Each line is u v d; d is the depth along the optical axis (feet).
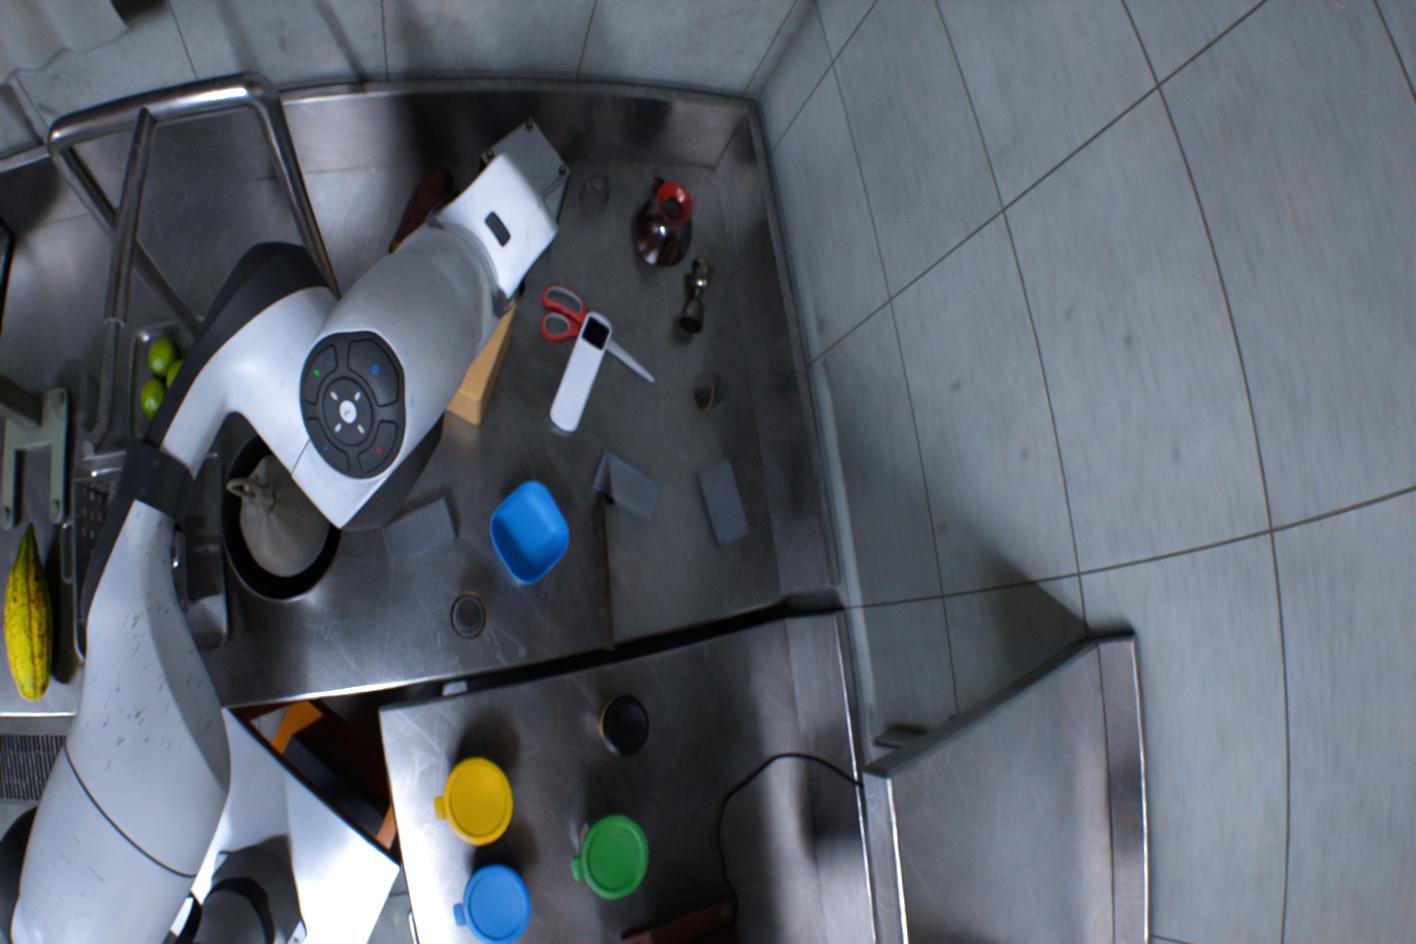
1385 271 0.703
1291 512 0.978
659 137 3.235
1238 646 1.113
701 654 2.992
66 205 1.896
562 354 3.007
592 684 2.756
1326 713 0.857
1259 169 0.979
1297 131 0.863
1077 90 1.459
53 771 0.600
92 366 1.980
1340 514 0.851
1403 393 0.686
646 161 3.406
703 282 3.267
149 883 0.652
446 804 2.211
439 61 2.445
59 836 0.544
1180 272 1.238
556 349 2.999
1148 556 1.388
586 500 2.917
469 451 2.738
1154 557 1.369
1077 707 1.435
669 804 2.778
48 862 0.516
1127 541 1.455
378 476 1.004
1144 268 1.342
